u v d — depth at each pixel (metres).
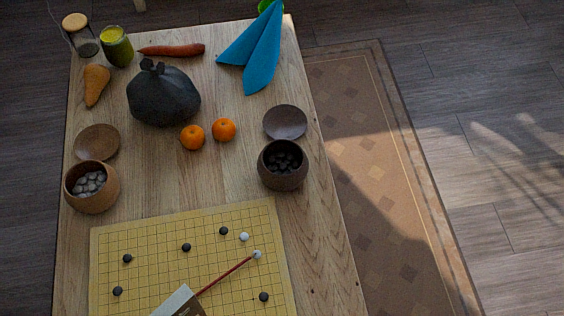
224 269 1.022
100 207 1.089
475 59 1.964
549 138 1.759
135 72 1.353
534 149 1.735
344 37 2.039
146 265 1.029
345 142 1.756
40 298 1.476
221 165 1.191
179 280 1.011
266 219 1.081
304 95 1.304
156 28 2.080
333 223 1.106
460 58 1.968
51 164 1.728
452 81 1.905
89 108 1.289
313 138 1.230
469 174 1.685
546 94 1.865
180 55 1.364
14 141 1.782
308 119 1.262
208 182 1.167
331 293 1.023
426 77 1.918
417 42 2.018
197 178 1.173
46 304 1.467
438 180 1.674
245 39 1.297
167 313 0.758
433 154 1.730
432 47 2.002
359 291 1.024
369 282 1.485
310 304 1.011
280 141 1.146
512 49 1.990
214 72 1.351
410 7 2.128
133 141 1.232
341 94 1.873
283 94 1.307
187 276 1.015
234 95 1.307
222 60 1.347
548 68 1.934
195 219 1.083
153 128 1.253
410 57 1.974
